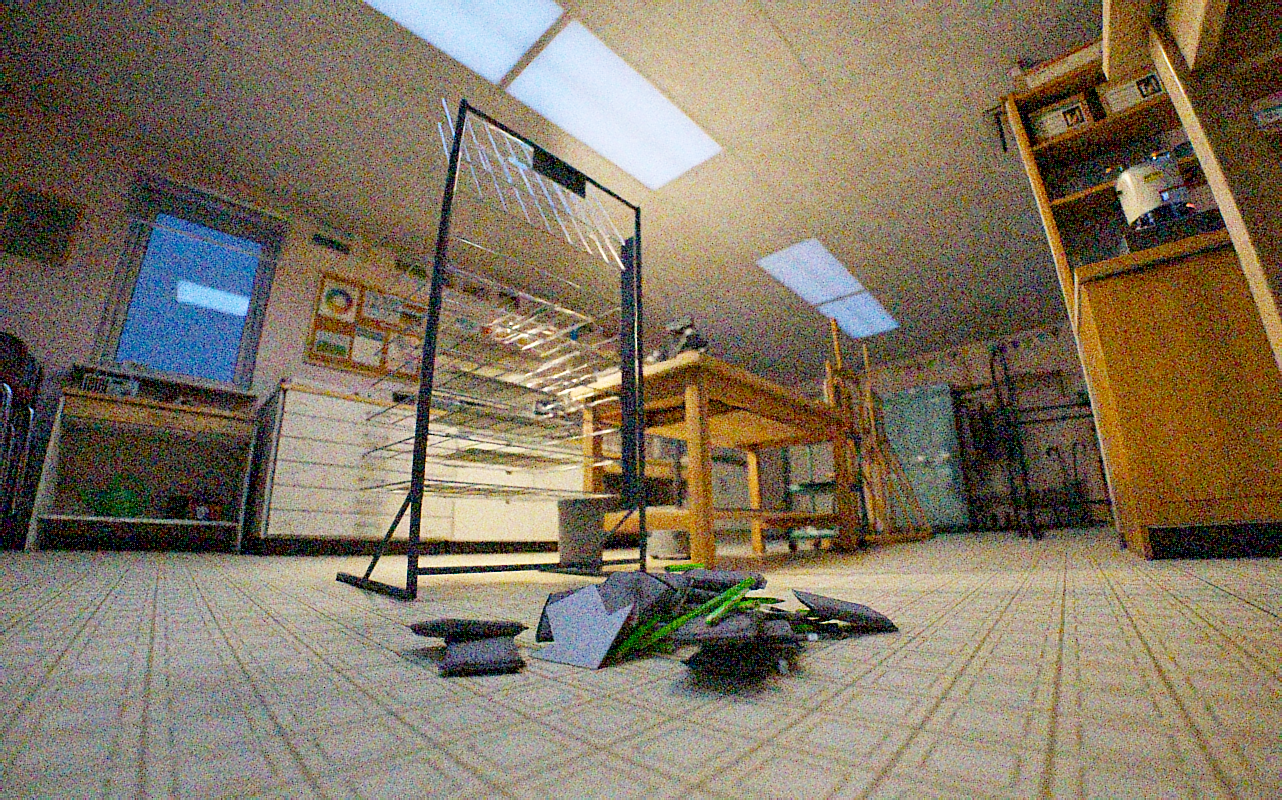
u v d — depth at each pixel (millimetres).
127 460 2296
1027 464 5245
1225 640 431
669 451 5612
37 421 2054
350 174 2934
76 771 226
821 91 2401
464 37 2092
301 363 3032
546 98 2463
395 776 257
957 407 5850
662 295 4717
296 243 3113
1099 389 1574
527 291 4532
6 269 2037
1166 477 1194
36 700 313
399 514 1055
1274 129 1325
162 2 1780
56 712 297
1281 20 416
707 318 5235
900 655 499
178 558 1789
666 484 4927
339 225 3349
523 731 330
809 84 2364
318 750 282
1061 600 738
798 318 5228
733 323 5364
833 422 2689
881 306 4920
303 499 2315
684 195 3269
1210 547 1147
